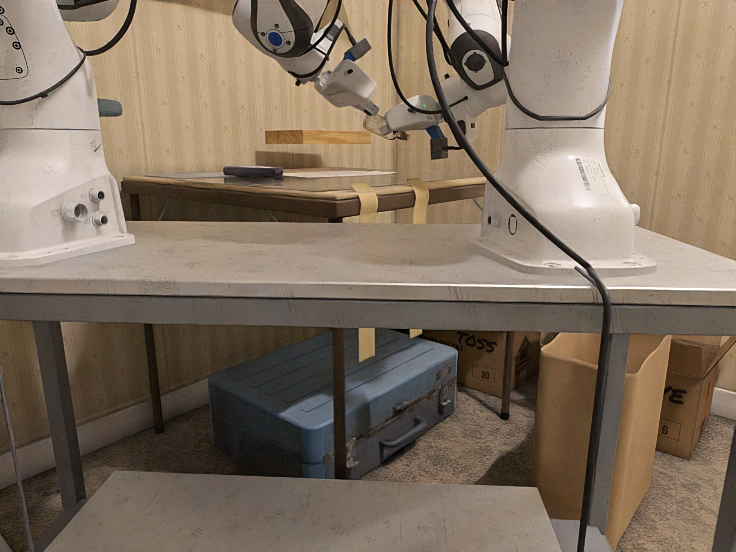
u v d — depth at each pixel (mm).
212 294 501
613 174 1688
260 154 1701
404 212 2252
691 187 1557
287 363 1492
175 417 1604
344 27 992
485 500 845
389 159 2200
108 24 1296
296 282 493
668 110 1558
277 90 1712
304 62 984
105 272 528
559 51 551
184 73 1464
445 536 767
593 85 564
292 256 603
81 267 550
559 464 1083
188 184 1153
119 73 1334
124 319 514
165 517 806
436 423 1549
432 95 2059
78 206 617
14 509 1201
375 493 862
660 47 1541
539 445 1101
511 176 598
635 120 1619
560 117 565
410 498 849
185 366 1615
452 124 457
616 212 527
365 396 1298
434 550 741
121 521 798
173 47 1429
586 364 1007
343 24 994
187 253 620
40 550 877
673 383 1373
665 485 1285
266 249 643
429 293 487
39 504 1217
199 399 1659
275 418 1220
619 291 475
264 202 990
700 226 1560
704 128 1509
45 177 599
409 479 1308
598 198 533
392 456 1404
